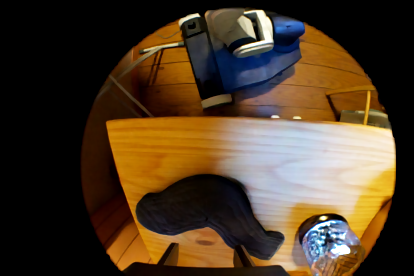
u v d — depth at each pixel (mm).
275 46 675
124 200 760
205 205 198
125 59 744
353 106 928
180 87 942
